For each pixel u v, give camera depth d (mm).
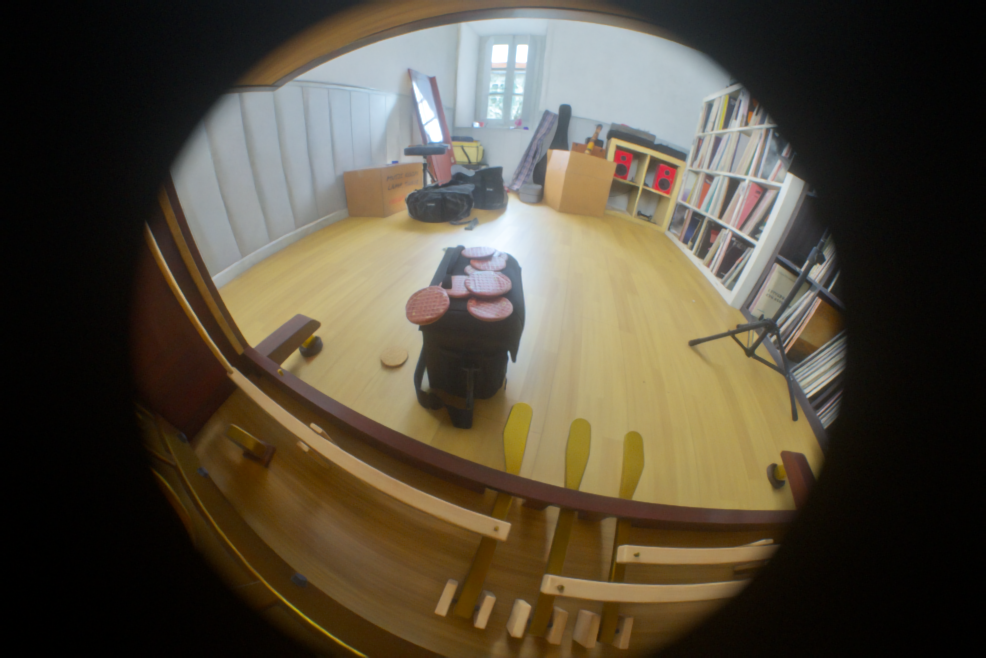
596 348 656
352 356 571
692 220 1552
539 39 1609
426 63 1457
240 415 325
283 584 120
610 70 1448
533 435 458
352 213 1528
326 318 673
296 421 281
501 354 424
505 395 526
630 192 2255
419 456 284
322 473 292
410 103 1578
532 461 417
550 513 285
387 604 177
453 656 137
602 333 707
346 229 1315
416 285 831
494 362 424
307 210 1204
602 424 478
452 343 416
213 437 276
